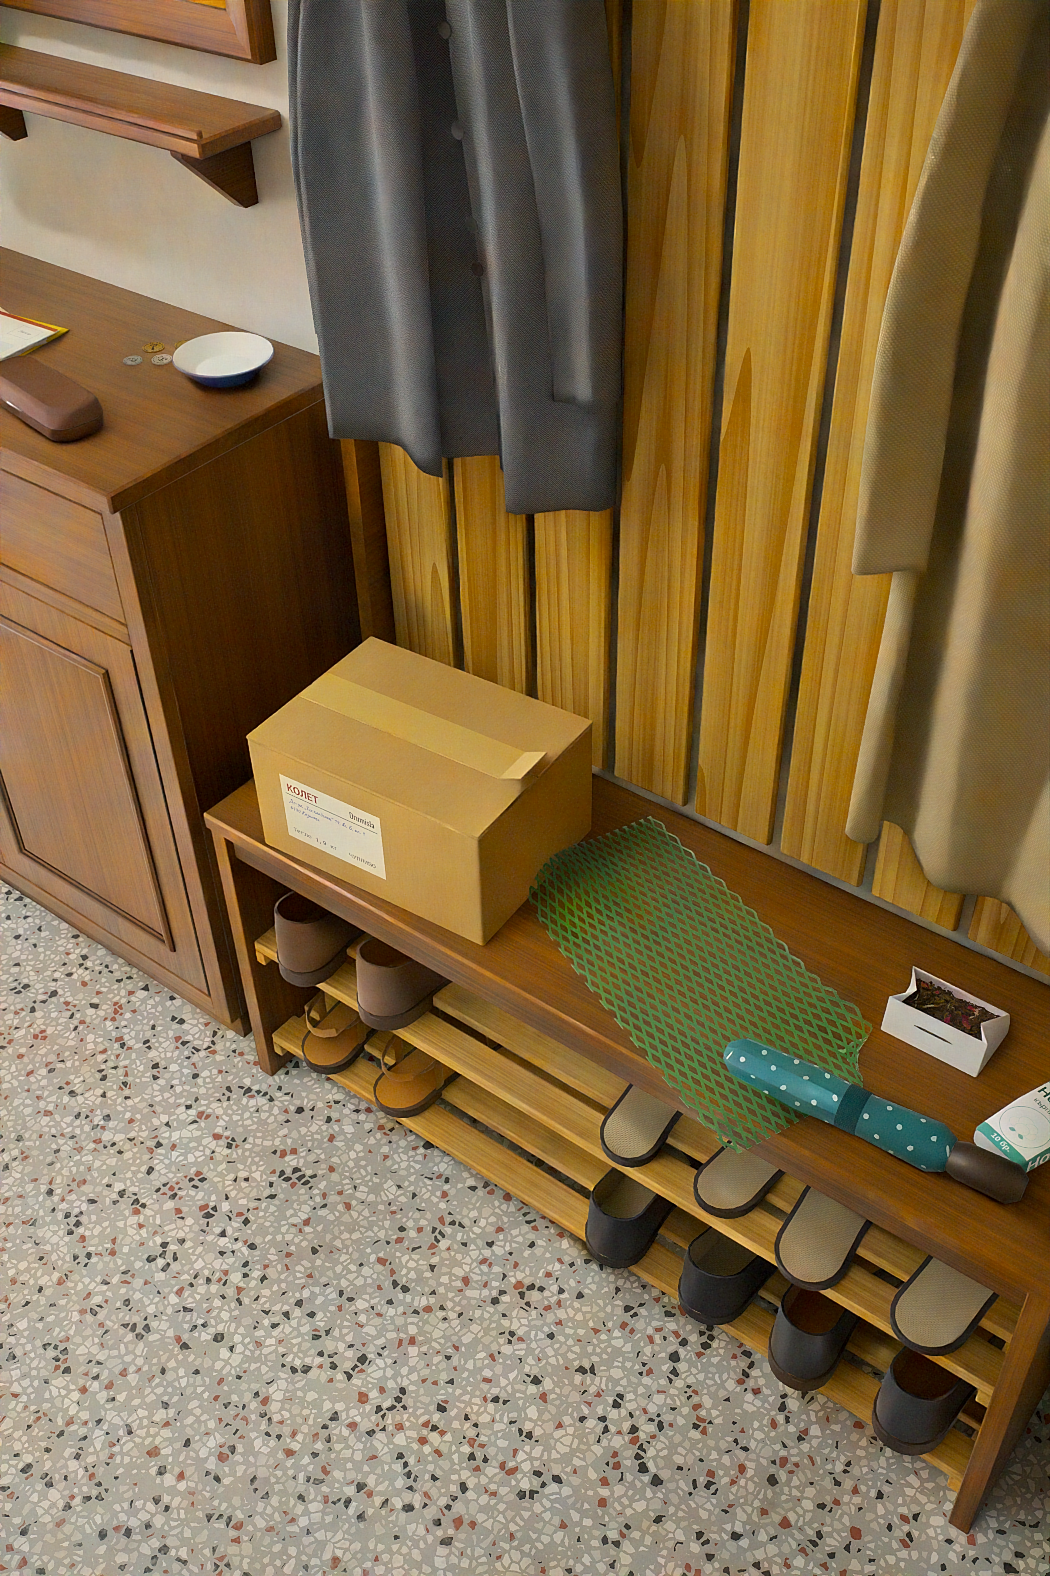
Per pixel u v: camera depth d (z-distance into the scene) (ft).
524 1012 5.135
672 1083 4.684
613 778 5.864
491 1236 6.009
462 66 4.185
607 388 4.509
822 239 4.015
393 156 4.363
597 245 4.196
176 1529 5.184
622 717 5.488
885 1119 4.407
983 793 4.364
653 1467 5.306
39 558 5.427
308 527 5.704
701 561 4.886
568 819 5.361
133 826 6.114
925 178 3.426
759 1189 5.142
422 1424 5.441
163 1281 5.893
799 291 4.138
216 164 5.169
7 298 6.028
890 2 3.586
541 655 5.579
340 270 4.831
